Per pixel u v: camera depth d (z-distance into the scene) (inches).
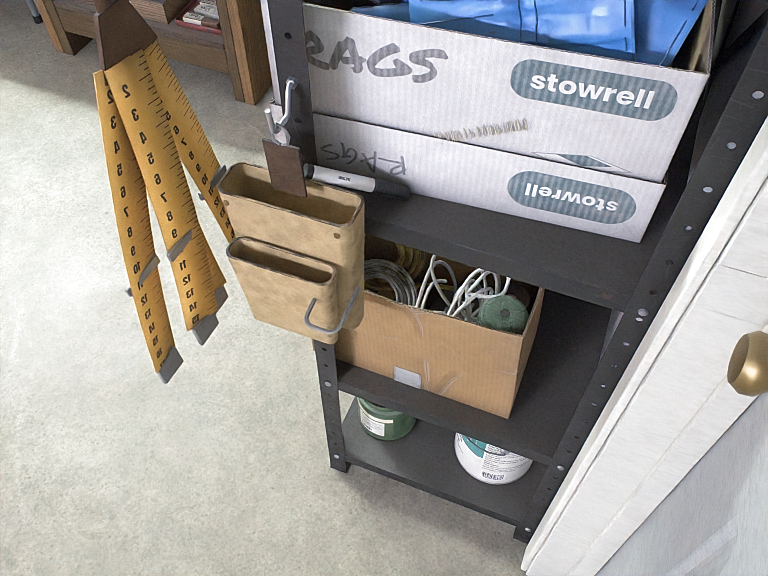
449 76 28.26
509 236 32.43
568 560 49.46
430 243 32.83
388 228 33.15
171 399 64.06
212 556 55.76
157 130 28.30
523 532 55.28
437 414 46.06
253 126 86.76
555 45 27.56
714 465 30.55
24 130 85.87
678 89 25.90
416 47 27.59
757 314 24.97
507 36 28.09
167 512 57.83
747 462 26.74
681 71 25.31
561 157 29.91
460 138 30.69
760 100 21.59
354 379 47.57
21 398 63.96
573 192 31.00
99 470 59.93
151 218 77.39
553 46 27.66
